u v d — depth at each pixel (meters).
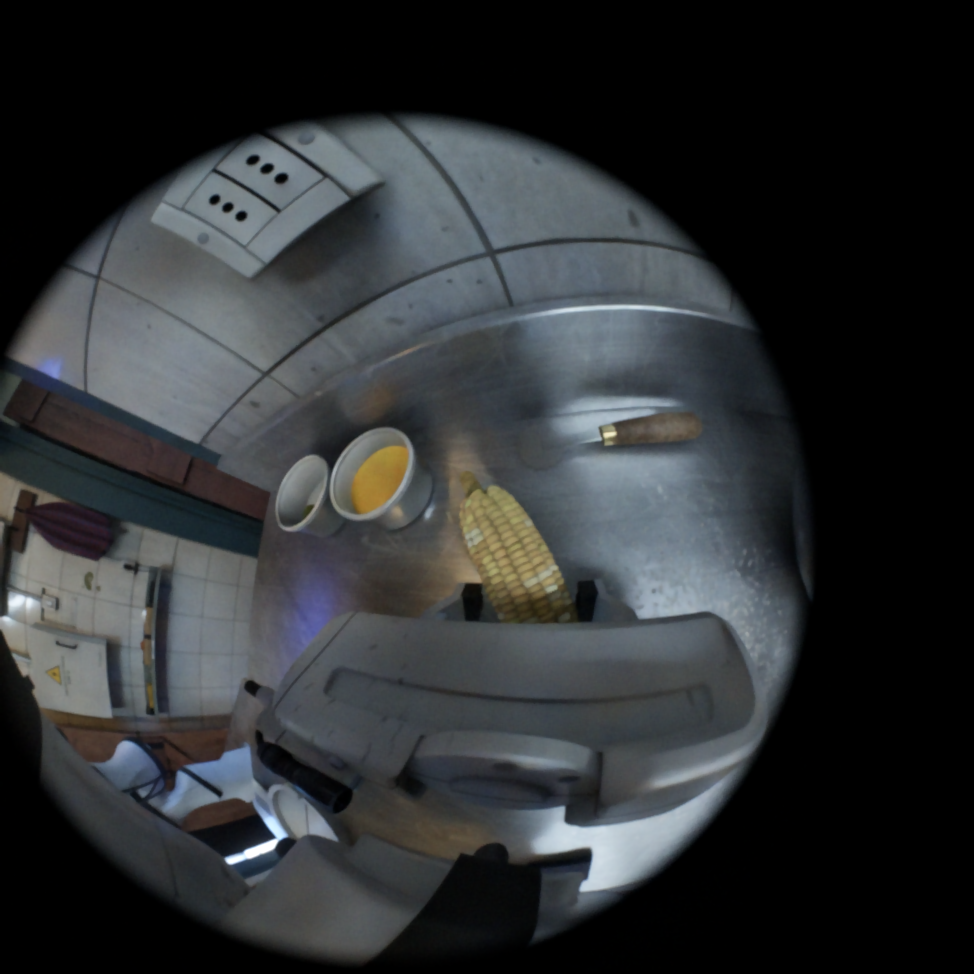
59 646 0.380
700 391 0.076
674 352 0.066
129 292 0.060
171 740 0.689
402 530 0.231
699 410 0.089
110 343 0.094
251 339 0.147
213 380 0.184
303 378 0.197
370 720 0.072
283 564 0.318
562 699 0.058
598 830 0.061
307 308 0.127
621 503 0.134
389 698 0.082
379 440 0.227
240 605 1.333
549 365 0.128
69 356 0.071
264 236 0.051
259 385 0.201
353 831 0.165
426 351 0.139
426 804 0.146
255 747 0.278
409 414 0.204
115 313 0.069
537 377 0.141
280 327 0.141
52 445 0.378
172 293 0.082
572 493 0.157
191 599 1.085
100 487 0.633
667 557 0.106
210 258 0.069
